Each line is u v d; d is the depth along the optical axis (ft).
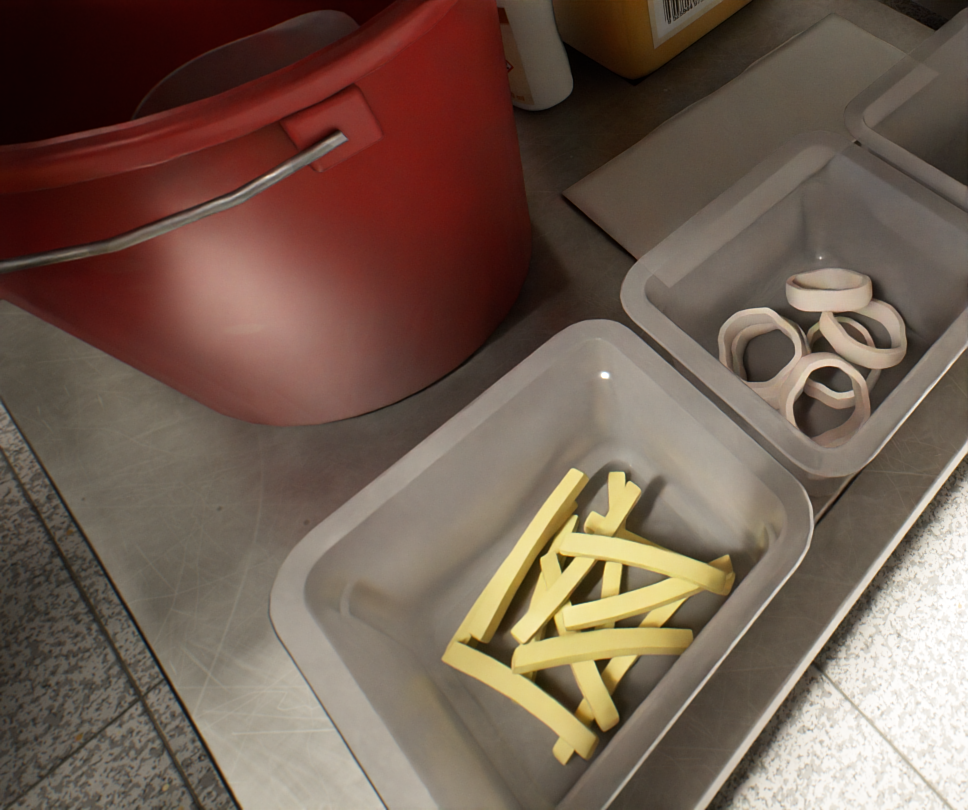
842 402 1.590
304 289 1.235
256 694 1.321
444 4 1.097
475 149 1.364
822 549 1.457
